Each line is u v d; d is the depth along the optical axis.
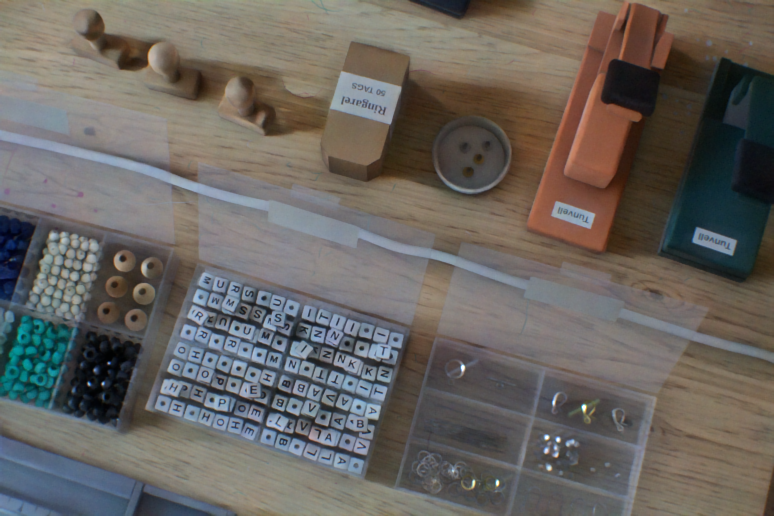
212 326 0.873
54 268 0.879
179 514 0.848
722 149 0.885
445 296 0.888
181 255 0.897
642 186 0.908
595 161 0.860
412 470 0.854
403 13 0.942
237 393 0.863
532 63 0.931
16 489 0.853
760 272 0.892
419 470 0.854
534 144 0.916
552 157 0.901
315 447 0.851
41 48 0.936
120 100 0.926
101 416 0.861
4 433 0.866
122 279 0.878
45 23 0.941
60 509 0.846
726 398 0.870
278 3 0.944
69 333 0.873
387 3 0.944
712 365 0.875
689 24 0.939
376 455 0.861
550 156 0.902
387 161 0.913
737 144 0.811
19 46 0.937
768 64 0.930
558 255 0.895
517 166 0.912
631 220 0.901
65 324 0.877
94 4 0.945
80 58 0.934
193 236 0.900
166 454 0.862
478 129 0.916
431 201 0.906
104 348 0.863
